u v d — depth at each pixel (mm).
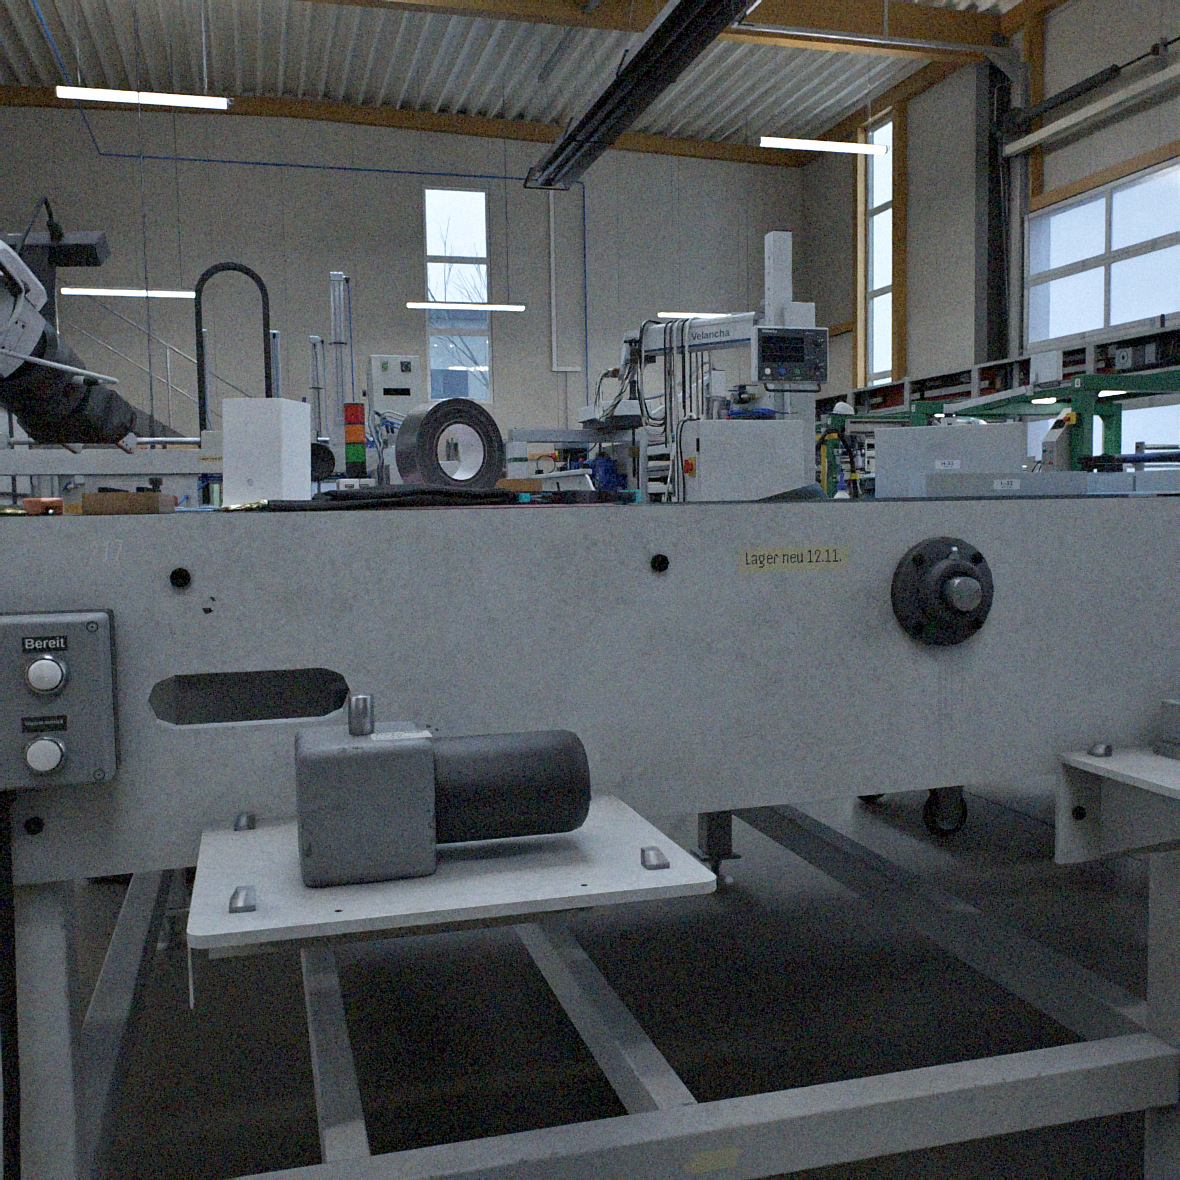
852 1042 1891
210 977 2196
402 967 2229
